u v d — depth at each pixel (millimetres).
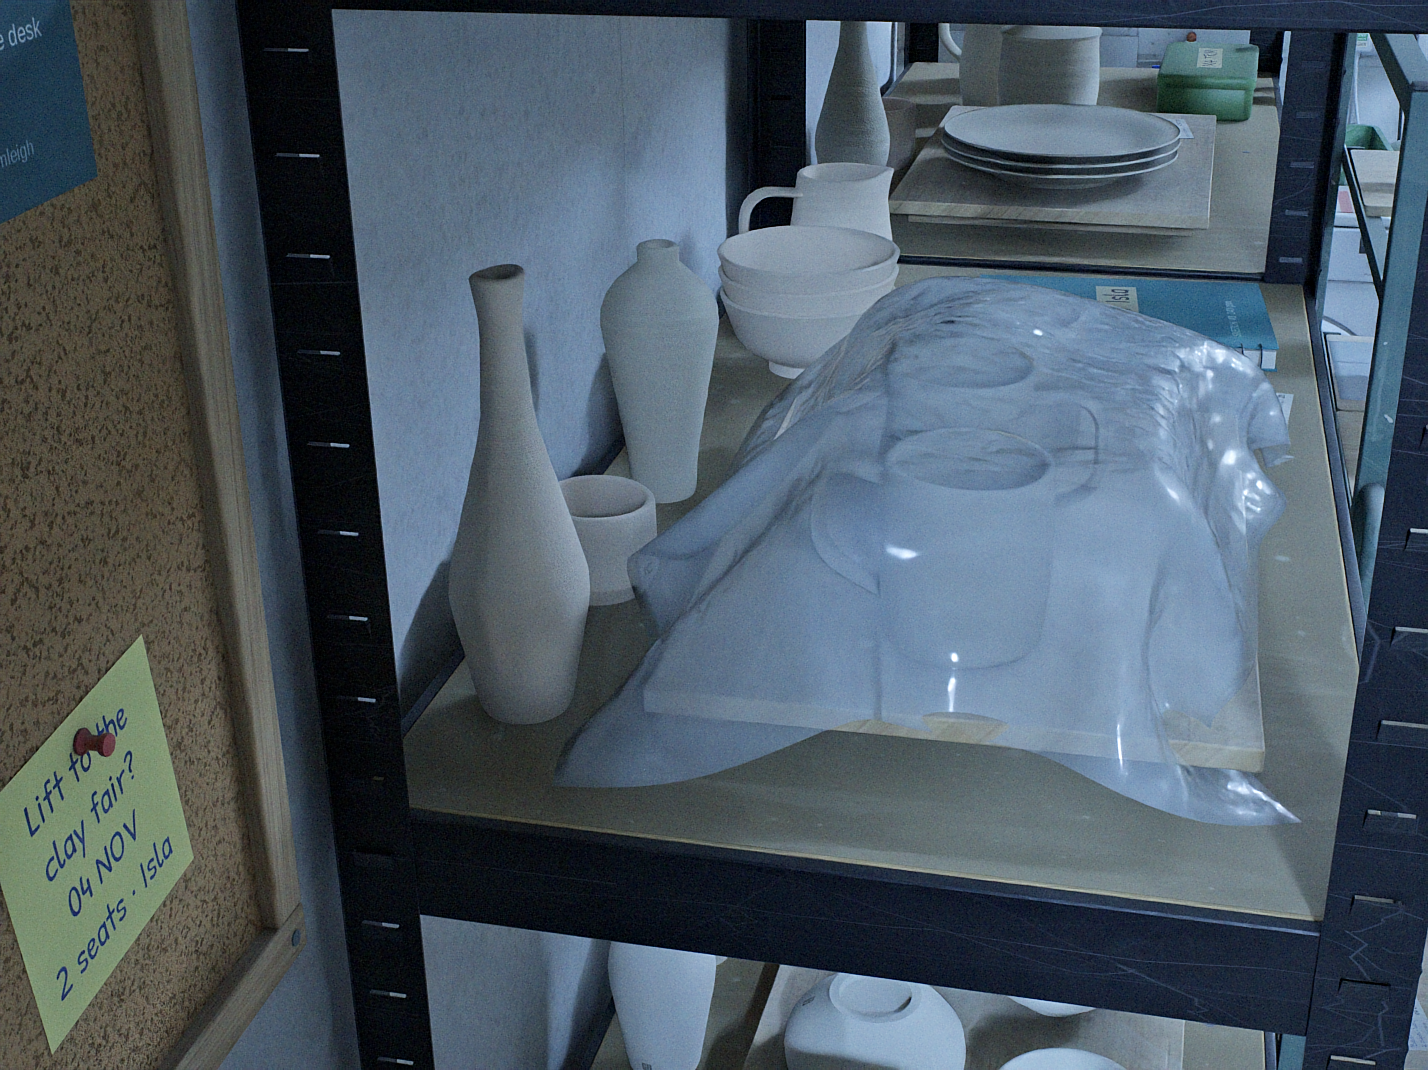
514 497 826
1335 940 717
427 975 993
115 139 607
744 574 946
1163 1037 1206
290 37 669
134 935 659
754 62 1498
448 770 837
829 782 822
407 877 814
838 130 1639
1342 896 709
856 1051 1139
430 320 921
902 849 774
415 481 919
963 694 831
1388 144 3622
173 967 691
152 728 660
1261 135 1949
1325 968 724
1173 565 947
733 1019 1275
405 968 836
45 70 565
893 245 1290
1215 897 740
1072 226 1629
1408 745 678
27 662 583
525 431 825
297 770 814
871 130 1640
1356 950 717
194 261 648
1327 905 712
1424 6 578
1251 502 1091
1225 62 2056
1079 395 932
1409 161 1434
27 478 575
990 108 1760
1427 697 668
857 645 874
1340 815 695
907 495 827
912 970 772
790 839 782
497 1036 1118
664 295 1045
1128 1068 1180
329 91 674
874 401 1168
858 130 1636
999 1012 1231
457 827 799
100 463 614
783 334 1253
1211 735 795
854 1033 1144
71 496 599
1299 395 1250
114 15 600
